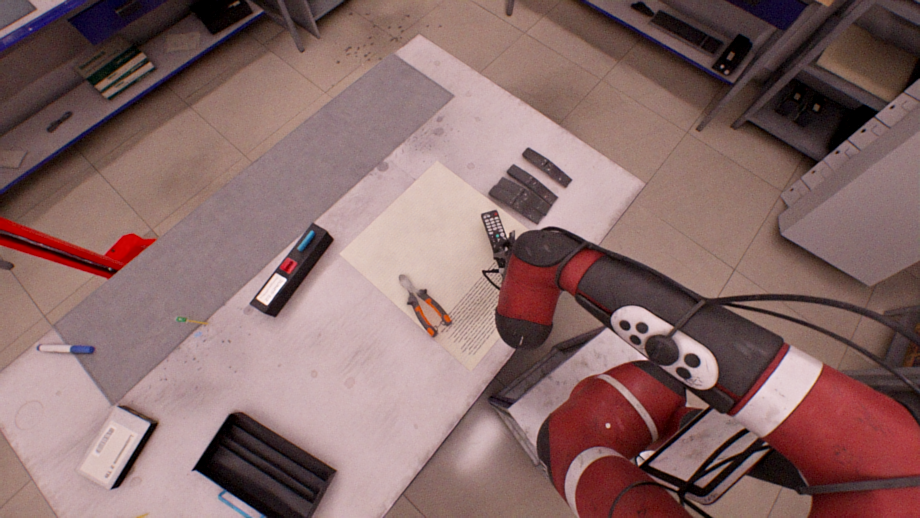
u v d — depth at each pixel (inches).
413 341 35.08
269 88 83.55
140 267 37.16
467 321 35.76
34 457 31.15
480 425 59.89
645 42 90.14
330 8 86.78
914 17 51.58
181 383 33.46
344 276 37.21
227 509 30.12
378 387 33.61
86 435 31.83
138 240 66.29
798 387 11.31
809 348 64.83
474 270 37.57
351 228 39.06
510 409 36.73
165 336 34.82
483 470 57.65
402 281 36.64
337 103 44.69
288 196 40.19
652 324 14.09
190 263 37.38
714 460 17.26
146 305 35.82
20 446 31.43
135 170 75.65
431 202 40.20
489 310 36.16
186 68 85.37
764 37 79.11
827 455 10.62
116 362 33.92
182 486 30.63
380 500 30.52
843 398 10.78
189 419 32.43
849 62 63.96
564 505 56.13
